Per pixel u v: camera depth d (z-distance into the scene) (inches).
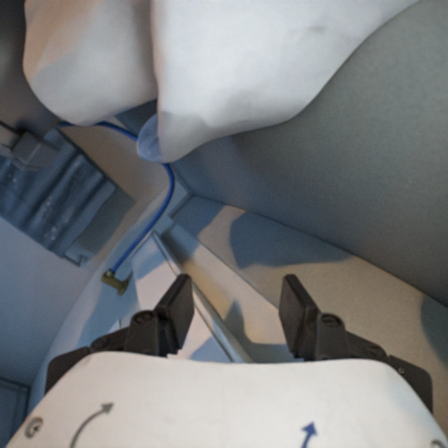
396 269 3.45
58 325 28.17
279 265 6.27
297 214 5.77
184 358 6.10
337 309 4.31
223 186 8.76
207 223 10.85
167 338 3.03
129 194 25.34
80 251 25.29
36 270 22.32
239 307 7.33
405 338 2.81
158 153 2.67
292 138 3.21
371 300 3.79
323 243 5.57
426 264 2.45
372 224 3.26
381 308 3.53
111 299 16.47
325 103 1.97
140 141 3.30
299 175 4.10
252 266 7.01
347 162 2.64
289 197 5.32
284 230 6.94
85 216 21.44
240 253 7.79
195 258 11.06
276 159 4.24
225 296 8.08
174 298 3.36
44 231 18.82
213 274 9.32
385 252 3.46
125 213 26.43
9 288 20.44
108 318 14.74
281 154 3.93
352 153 2.39
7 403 21.03
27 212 16.15
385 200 2.51
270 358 5.47
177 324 3.36
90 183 19.72
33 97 2.50
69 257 24.68
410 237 2.49
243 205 8.98
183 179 13.20
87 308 20.86
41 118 3.36
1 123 2.18
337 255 5.05
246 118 2.06
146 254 13.21
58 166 16.12
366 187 2.70
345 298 4.30
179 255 12.43
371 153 2.07
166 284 9.30
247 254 7.51
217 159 6.66
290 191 5.01
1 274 18.88
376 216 3.00
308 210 5.06
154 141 2.88
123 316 13.05
